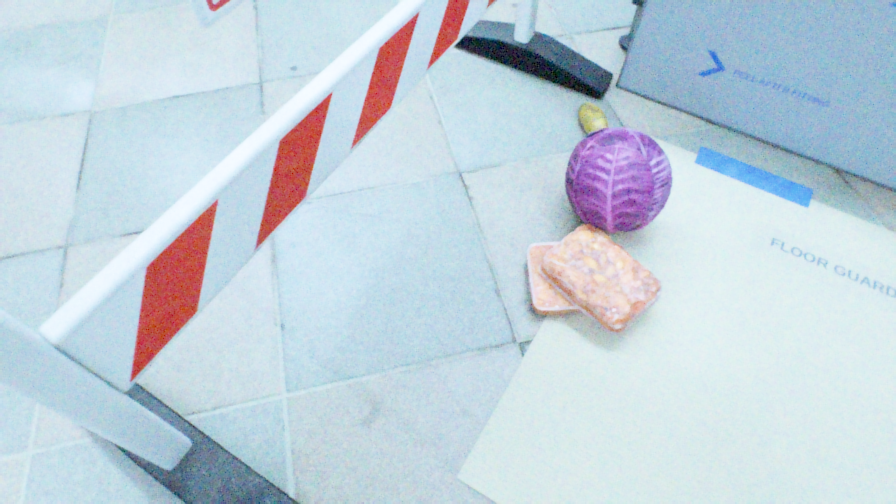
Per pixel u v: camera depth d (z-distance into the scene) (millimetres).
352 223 901
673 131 1021
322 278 842
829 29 844
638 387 739
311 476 679
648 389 737
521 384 742
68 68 1135
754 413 717
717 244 871
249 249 585
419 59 732
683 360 760
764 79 937
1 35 1204
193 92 1089
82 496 665
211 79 1110
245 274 846
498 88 1089
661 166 770
